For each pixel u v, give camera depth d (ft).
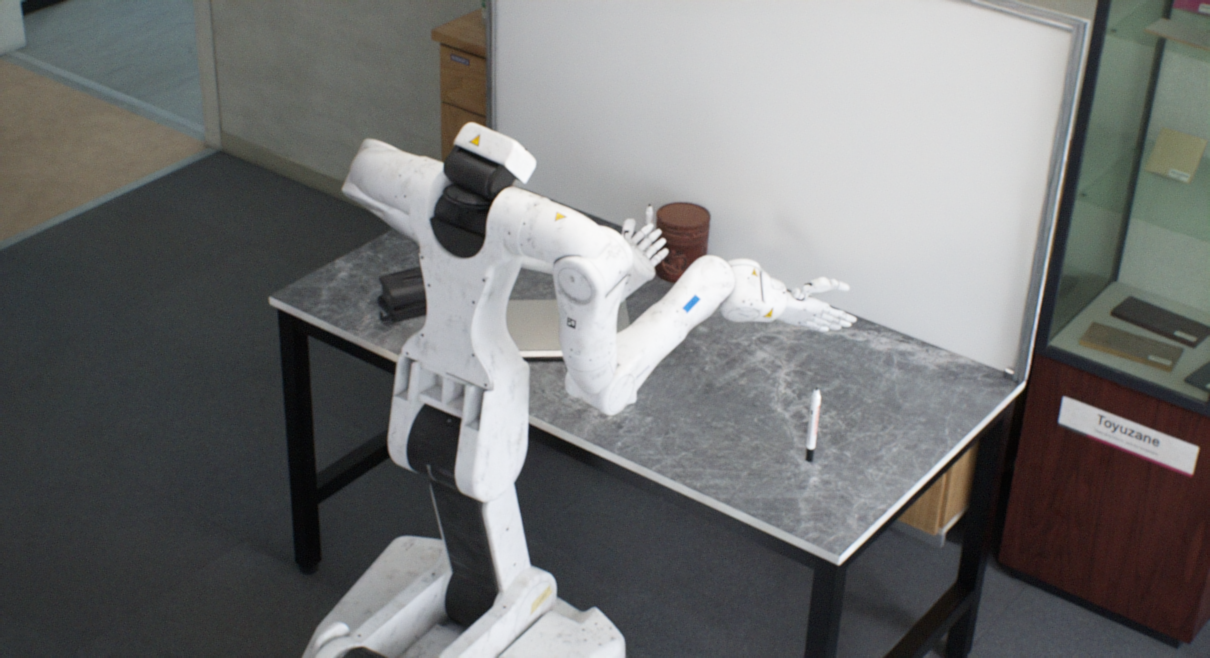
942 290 12.180
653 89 12.954
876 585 13.954
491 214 9.926
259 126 19.252
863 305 12.622
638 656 13.186
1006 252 11.766
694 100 12.776
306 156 18.999
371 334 12.265
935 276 12.168
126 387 15.857
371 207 10.698
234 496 14.608
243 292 17.268
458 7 16.875
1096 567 13.460
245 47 18.874
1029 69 11.144
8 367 16.055
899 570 14.116
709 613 13.611
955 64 11.434
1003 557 13.936
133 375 16.018
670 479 11.006
